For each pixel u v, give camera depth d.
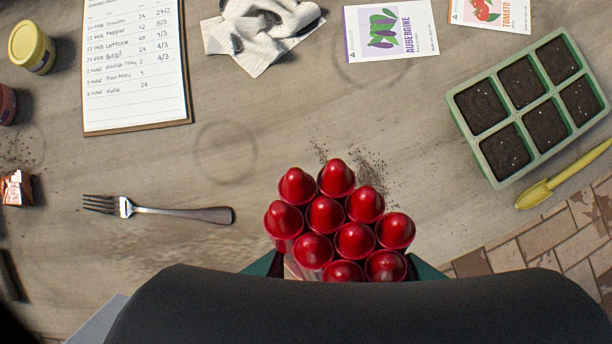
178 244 0.409
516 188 0.455
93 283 0.365
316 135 0.481
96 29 0.518
